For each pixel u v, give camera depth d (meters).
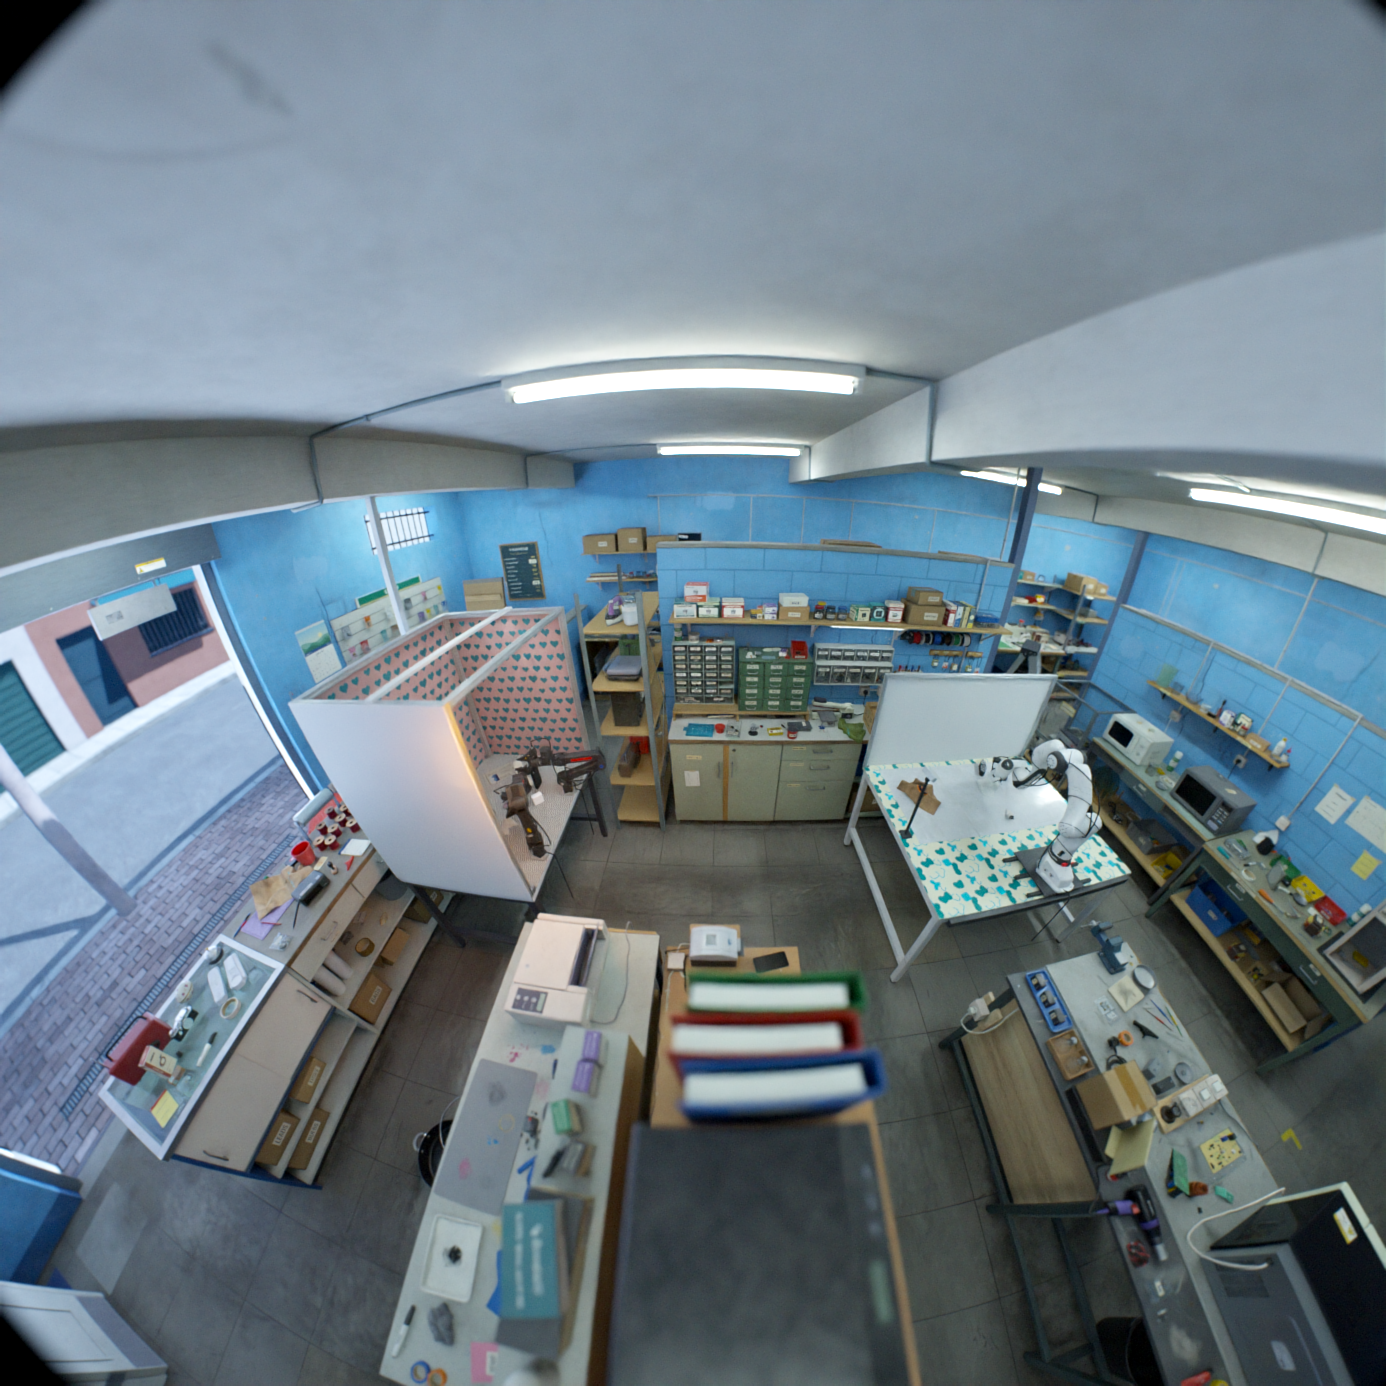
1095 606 4.642
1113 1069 0.676
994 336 0.648
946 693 2.220
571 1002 1.082
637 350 0.928
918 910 2.295
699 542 2.444
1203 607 3.323
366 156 0.163
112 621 0.888
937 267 0.450
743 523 4.323
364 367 0.674
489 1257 0.484
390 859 1.505
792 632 2.719
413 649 1.791
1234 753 1.767
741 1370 0.145
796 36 0.119
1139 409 0.420
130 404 0.318
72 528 0.335
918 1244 0.811
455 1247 0.481
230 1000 0.771
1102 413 0.495
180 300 0.199
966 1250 0.751
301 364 0.539
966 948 2.017
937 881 1.668
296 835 2.512
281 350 0.453
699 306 0.680
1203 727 2.031
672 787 3.416
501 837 1.386
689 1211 0.301
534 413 1.545
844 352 0.912
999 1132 1.063
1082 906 2.128
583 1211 0.466
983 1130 1.075
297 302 0.344
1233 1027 1.130
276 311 0.339
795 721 2.782
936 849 1.841
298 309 0.362
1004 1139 1.022
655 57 0.139
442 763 1.187
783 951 1.487
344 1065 1.176
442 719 1.095
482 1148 0.729
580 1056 0.815
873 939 2.142
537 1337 0.247
